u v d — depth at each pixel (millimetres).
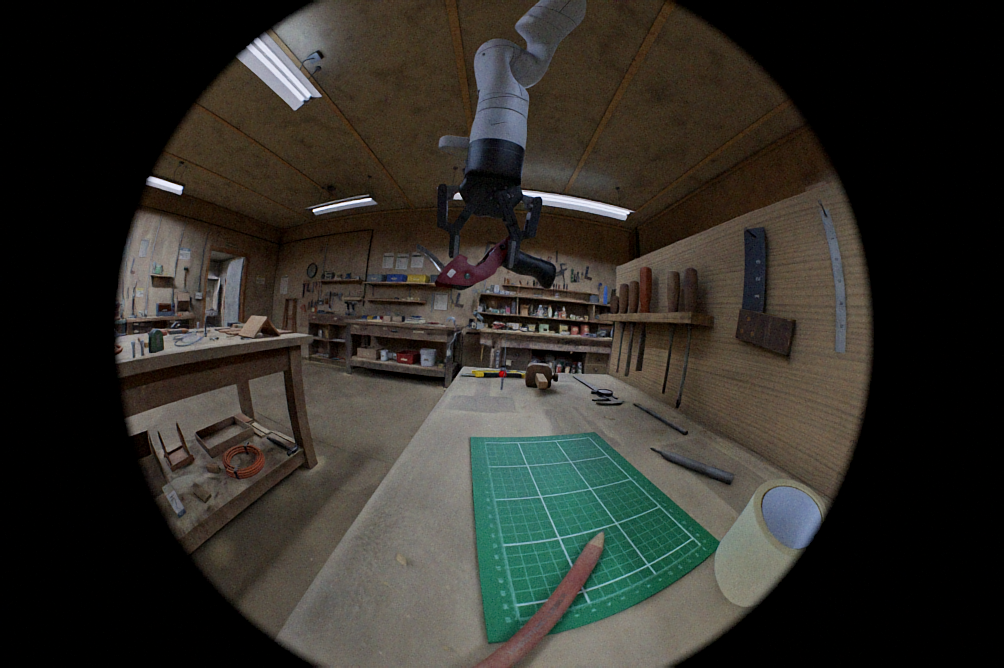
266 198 2130
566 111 1314
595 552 93
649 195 2317
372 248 3644
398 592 64
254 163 1230
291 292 3714
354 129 1428
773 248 138
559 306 3532
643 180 2044
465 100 1275
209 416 854
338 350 3762
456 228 272
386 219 3607
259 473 599
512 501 160
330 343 3524
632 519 123
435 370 3130
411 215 3600
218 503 251
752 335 186
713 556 52
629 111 1093
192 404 791
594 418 352
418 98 1204
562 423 333
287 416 1496
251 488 497
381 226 3617
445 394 436
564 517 139
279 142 1146
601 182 2355
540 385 458
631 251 3564
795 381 104
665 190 2058
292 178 1929
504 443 262
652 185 2076
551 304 3656
